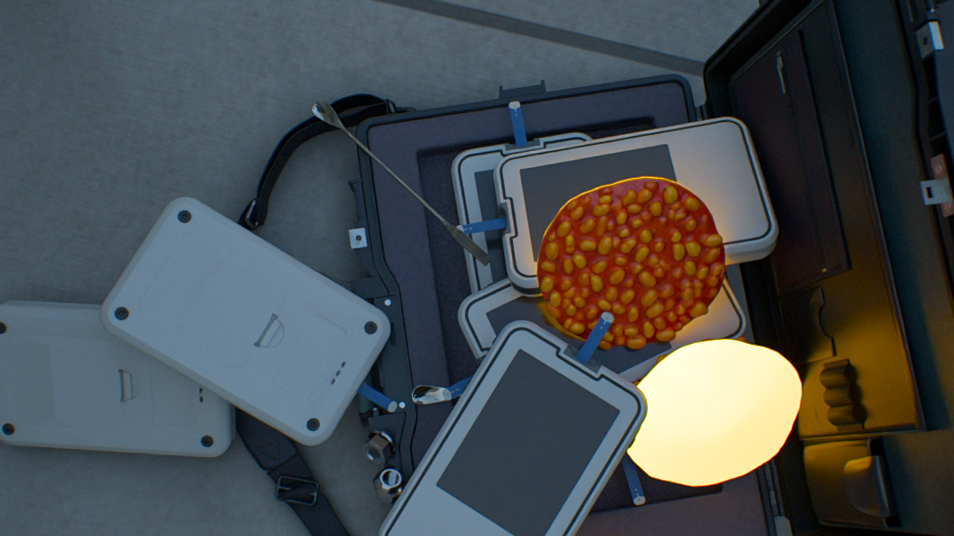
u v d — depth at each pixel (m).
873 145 0.653
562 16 0.918
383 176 0.845
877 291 0.654
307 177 0.895
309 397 0.785
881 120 0.642
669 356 0.739
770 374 0.755
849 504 0.710
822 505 0.747
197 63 0.912
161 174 0.896
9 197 0.893
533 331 0.739
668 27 0.916
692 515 0.802
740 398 0.764
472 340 0.768
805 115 0.710
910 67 0.582
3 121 0.904
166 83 0.909
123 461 0.857
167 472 0.855
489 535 0.726
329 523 0.837
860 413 0.691
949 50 0.562
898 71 0.619
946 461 0.619
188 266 0.778
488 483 0.730
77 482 0.854
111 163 0.897
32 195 0.893
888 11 0.621
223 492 0.853
